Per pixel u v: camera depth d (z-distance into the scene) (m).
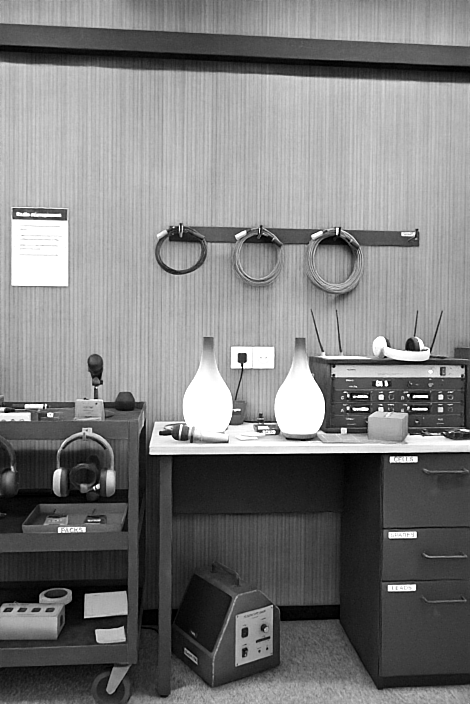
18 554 2.549
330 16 2.610
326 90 2.615
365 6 2.621
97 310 2.555
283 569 2.644
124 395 2.406
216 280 2.593
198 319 2.590
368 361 2.308
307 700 2.072
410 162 2.653
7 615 2.065
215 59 2.554
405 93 2.644
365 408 2.320
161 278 2.574
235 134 2.587
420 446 2.089
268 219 2.606
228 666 2.155
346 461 2.546
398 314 2.663
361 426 2.322
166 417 2.588
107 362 2.563
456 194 2.673
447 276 2.677
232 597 2.179
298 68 2.603
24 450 2.542
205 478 2.522
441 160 2.664
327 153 2.621
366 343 2.653
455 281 2.681
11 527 2.081
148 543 2.593
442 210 2.669
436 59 2.589
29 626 2.055
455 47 2.595
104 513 2.236
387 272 2.654
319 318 2.634
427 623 2.125
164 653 2.071
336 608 2.657
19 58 2.507
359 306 2.647
